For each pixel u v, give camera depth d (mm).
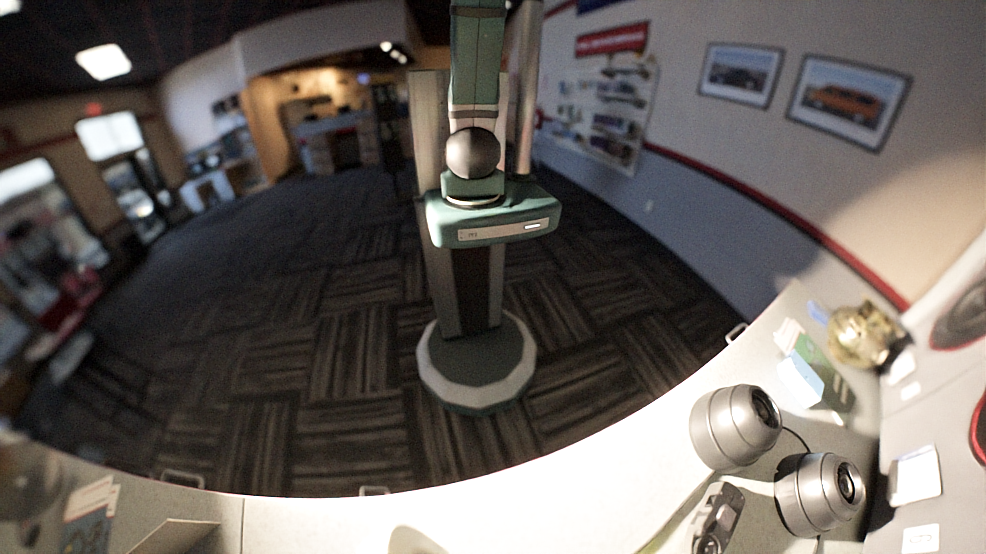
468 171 418
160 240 2347
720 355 243
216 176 3055
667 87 1443
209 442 567
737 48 735
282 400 878
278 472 610
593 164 2809
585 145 2640
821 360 198
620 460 165
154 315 1024
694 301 1573
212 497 80
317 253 1888
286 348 1119
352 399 967
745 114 933
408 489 699
